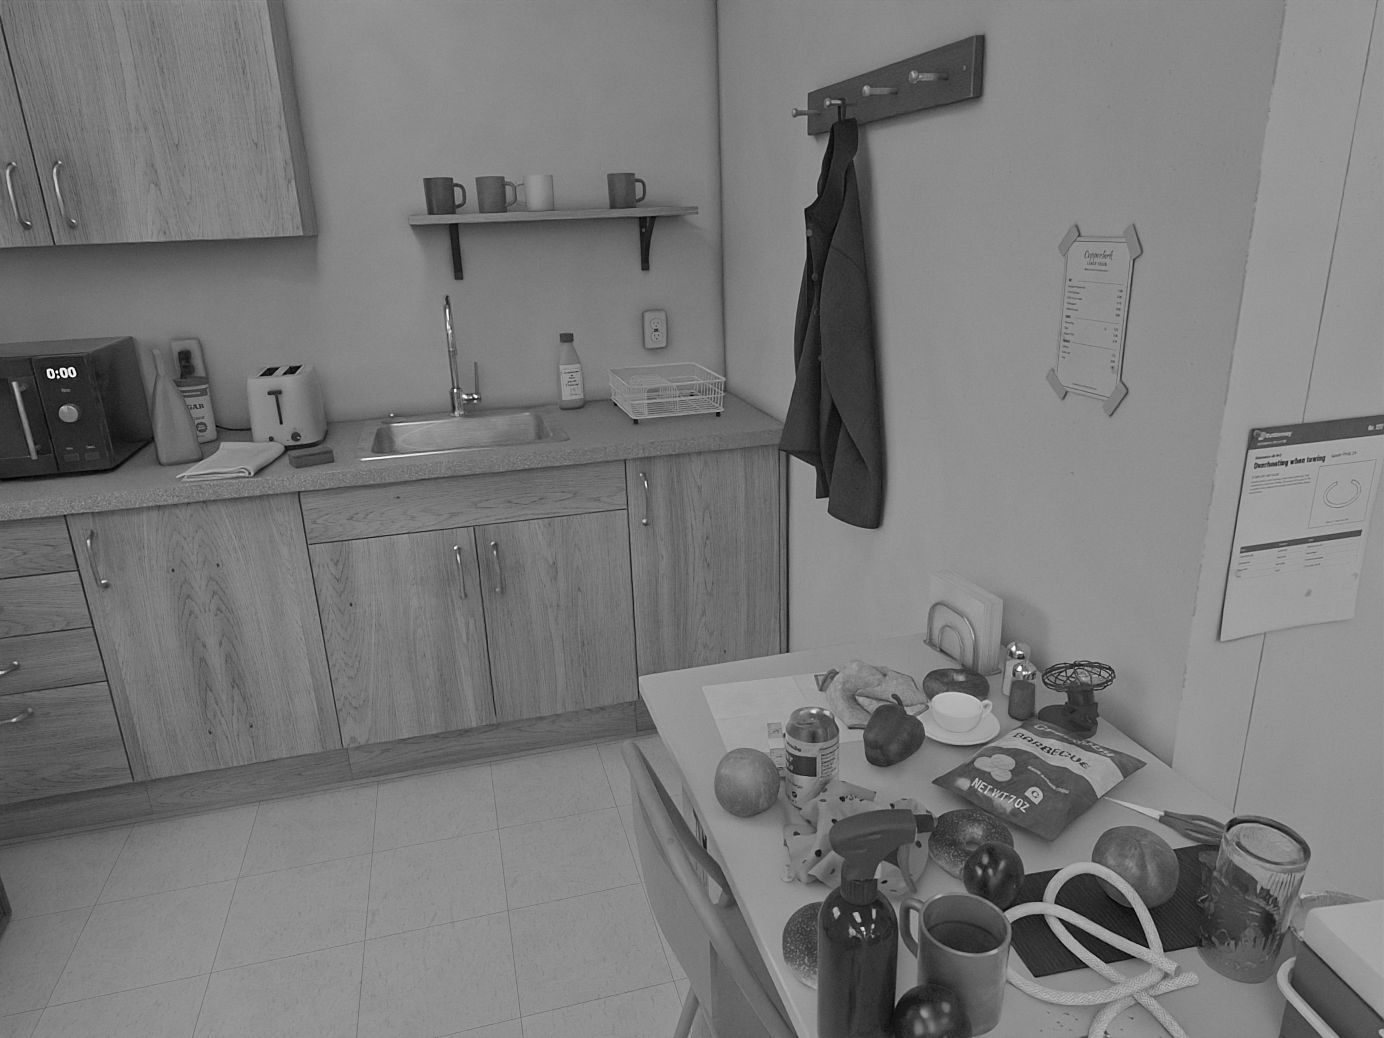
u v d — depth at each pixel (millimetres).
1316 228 1058
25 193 2132
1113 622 1335
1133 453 1256
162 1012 1838
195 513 2189
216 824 2415
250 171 2236
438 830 2359
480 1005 1827
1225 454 1121
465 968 1919
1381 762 1367
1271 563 1190
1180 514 1187
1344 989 744
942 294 1681
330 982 1896
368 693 2433
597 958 1932
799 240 2299
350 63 2501
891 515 1983
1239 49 1024
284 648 2340
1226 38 1039
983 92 1491
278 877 2209
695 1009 1463
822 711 1171
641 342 2933
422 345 2764
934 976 838
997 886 959
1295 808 1348
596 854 2249
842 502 2054
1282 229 1046
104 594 2190
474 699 2517
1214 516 1145
